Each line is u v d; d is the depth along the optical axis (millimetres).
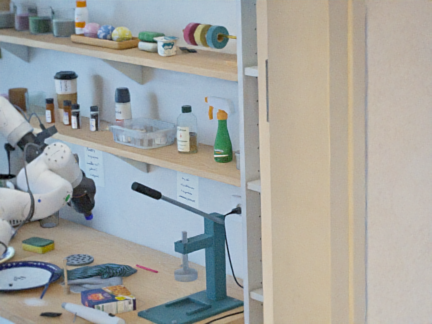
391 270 1812
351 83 1664
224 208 3833
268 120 1756
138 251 4093
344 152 1685
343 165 1689
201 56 3633
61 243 4201
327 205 1687
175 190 3999
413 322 1870
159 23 3893
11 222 4369
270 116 1737
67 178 3127
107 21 4094
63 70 4341
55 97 4412
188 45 3809
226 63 3475
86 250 4120
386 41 1716
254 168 3288
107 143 3886
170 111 3938
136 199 4168
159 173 4045
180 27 3821
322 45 1635
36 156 3320
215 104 3581
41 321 3508
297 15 1659
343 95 1664
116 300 3547
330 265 1707
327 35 1625
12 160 4715
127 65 3960
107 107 4188
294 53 1677
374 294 1795
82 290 3738
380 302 1808
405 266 1833
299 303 1768
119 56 3714
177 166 3609
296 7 1657
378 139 1741
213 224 3524
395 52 1733
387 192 1775
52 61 4381
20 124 3347
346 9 1639
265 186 1819
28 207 2966
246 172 3271
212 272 3568
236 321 3484
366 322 1794
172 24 3846
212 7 3692
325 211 1692
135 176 4146
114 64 3924
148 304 3614
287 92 1702
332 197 1685
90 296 3585
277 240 1777
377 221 1771
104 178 4283
